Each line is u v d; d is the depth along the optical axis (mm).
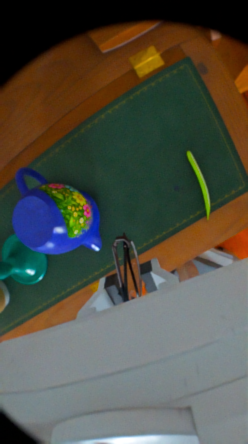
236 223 338
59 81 284
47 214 217
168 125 301
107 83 286
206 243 348
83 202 271
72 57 274
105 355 80
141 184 325
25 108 295
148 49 270
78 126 303
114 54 273
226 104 291
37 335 105
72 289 375
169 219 338
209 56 271
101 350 83
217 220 338
